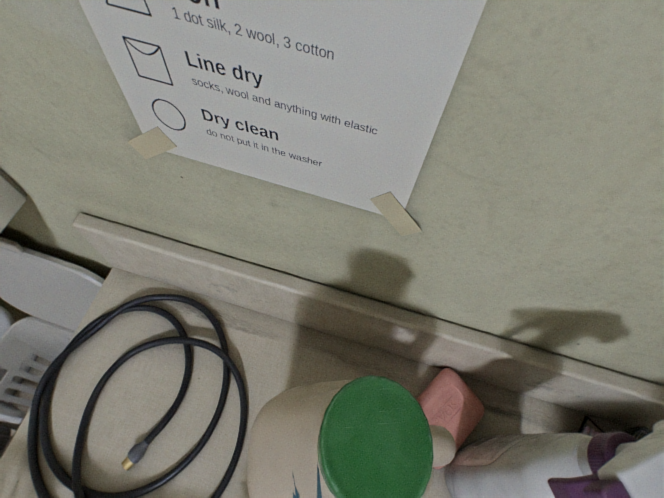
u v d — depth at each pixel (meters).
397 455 0.166
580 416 0.431
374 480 0.161
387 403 0.176
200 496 0.376
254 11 0.166
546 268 0.262
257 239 0.351
